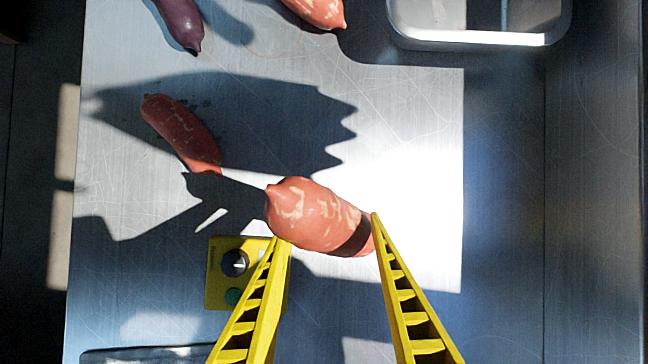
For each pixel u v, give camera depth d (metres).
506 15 0.338
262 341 0.115
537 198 0.334
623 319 0.245
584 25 0.291
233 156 0.326
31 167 1.197
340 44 0.334
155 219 0.321
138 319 0.317
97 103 0.324
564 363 0.300
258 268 0.147
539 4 0.299
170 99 0.302
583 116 0.288
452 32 0.272
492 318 0.328
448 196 0.332
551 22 0.283
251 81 0.330
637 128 0.240
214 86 0.328
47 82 1.212
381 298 0.325
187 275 0.320
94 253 0.318
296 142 0.329
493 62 0.339
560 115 0.315
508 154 0.335
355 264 0.326
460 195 0.332
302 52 0.333
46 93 1.210
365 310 0.324
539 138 0.337
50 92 1.210
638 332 0.234
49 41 1.218
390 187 0.330
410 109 0.334
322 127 0.330
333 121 0.331
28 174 1.196
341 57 0.334
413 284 0.127
